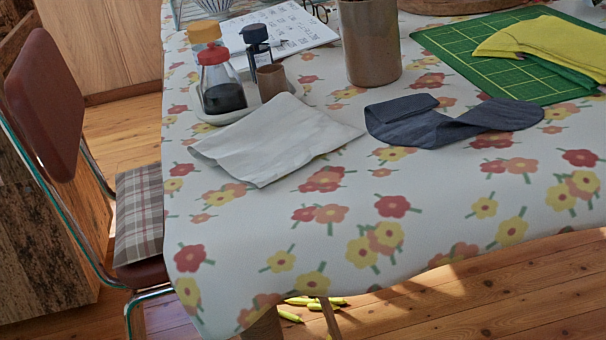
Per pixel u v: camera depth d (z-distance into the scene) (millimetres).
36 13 1669
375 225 566
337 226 569
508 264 1569
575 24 948
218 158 710
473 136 694
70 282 1572
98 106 3060
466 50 924
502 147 660
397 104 778
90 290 1594
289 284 561
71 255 1538
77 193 1664
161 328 1563
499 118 708
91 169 1225
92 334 1584
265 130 769
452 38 980
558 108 720
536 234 592
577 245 1591
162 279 999
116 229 1079
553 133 669
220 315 543
